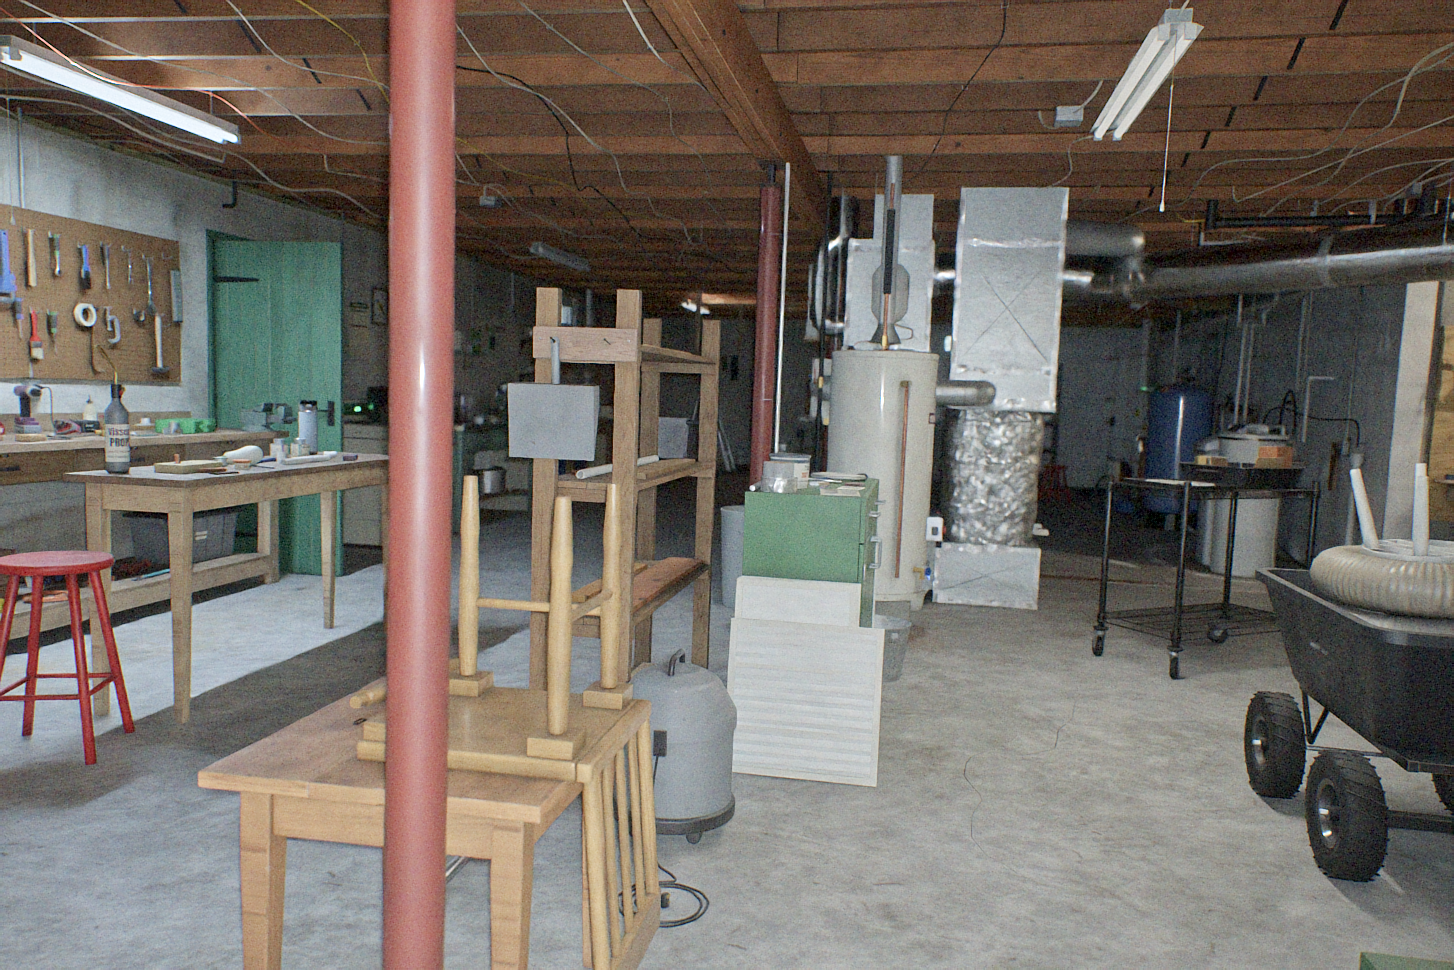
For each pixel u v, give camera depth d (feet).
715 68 10.769
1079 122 14.393
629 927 6.618
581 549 26.654
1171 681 15.949
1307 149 16.331
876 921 8.307
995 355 20.748
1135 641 18.564
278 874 6.190
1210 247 19.942
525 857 5.840
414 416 4.892
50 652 15.325
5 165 16.942
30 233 17.158
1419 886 9.381
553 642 5.987
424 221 4.819
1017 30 11.913
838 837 9.843
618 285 41.523
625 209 23.692
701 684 9.544
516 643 16.738
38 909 8.105
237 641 16.278
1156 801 11.078
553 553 5.962
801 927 8.168
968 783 11.360
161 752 11.457
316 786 5.819
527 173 21.196
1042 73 13.153
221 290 21.755
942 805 10.717
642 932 6.807
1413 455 23.775
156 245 20.061
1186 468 17.353
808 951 7.824
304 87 14.829
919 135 16.142
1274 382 32.048
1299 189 20.013
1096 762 12.199
